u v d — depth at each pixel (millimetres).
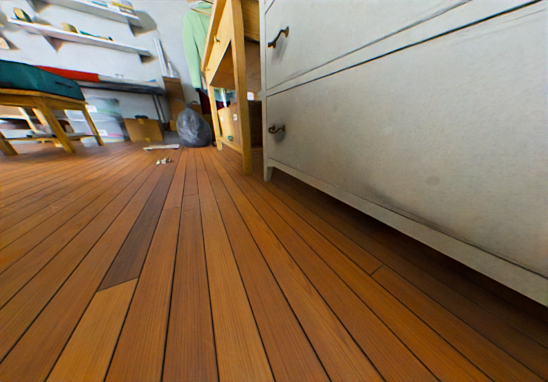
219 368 170
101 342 187
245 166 799
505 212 155
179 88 2239
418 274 287
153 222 414
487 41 145
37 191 573
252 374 166
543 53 124
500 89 144
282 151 537
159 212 461
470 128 164
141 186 645
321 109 342
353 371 170
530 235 145
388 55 215
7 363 169
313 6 307
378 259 318
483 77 151
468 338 200
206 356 178
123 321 207
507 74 140
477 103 157
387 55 217
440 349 189
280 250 333
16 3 1514
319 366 173
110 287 249
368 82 245
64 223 400
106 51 1901
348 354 183
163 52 2151
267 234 381
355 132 281
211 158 1210
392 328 208
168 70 2248
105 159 1081
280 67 448
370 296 247
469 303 241
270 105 548
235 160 1166
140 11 1912
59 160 1019
